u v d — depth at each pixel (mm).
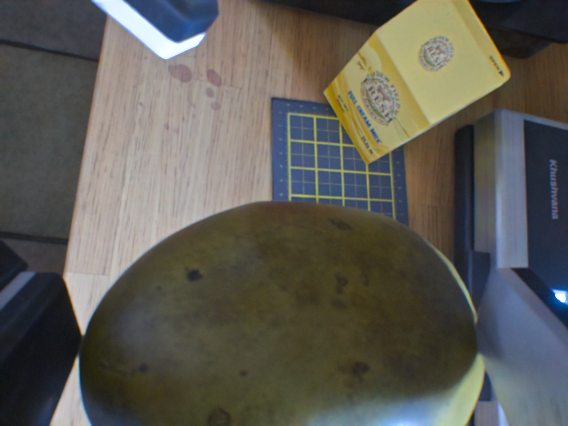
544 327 73
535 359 76
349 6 417
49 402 84
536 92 507
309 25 440
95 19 1285
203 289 79
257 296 77
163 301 79
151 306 80
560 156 402
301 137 412
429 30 317
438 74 320
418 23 319
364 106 383
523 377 80
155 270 85
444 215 443
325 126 421
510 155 388
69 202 1178
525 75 507
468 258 376
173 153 380
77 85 1238
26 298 82
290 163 405
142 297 81
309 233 88
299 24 437
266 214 93
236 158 395
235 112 402
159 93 386
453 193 451
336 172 416
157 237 364
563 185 397
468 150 430
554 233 384
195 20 70
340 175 416
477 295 370
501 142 390
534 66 514
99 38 1278
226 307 76
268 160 403
